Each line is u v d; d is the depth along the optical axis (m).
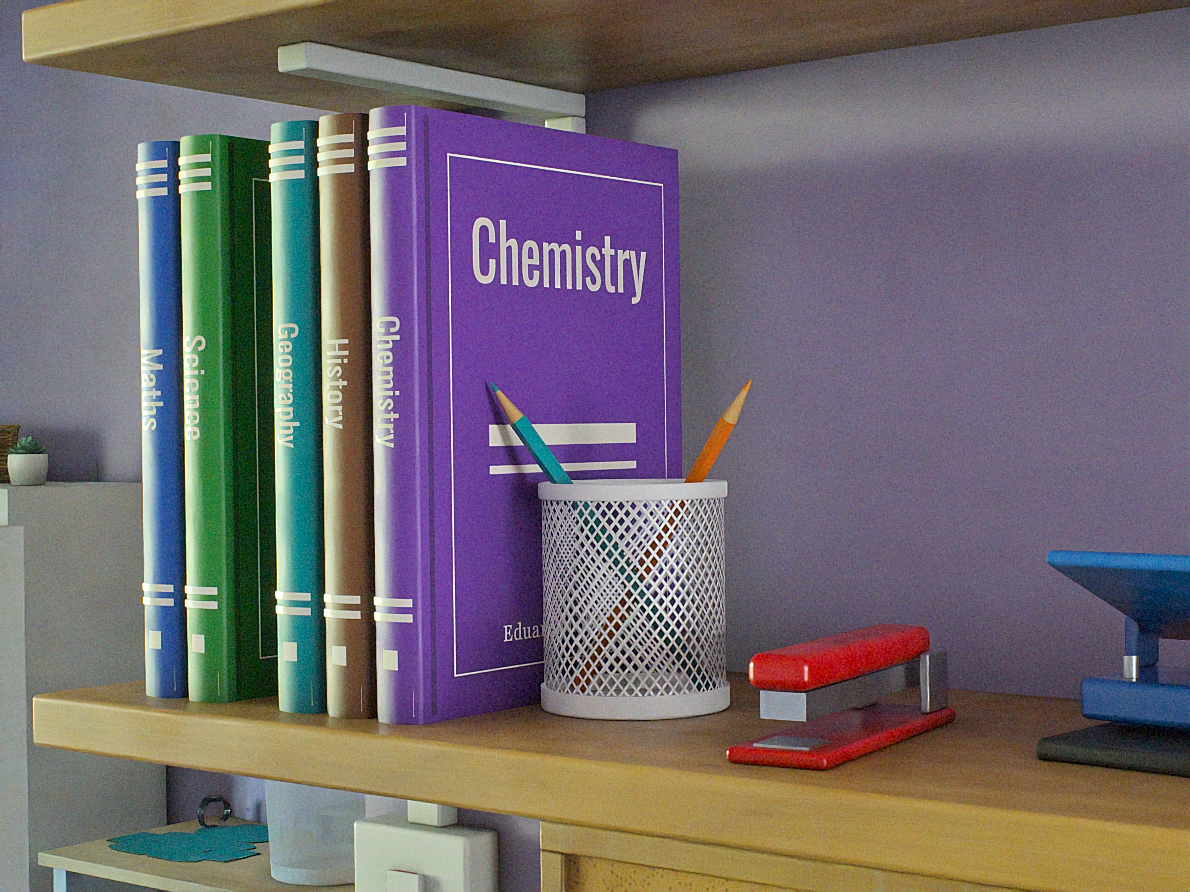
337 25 0.862
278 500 0.875
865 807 0.665
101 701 0.916
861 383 0.951
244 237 0.913
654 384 0.956
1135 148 0.865
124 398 4.413
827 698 0.735
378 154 0.833
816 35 0.898
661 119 1.021
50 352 4.573
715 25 0.873
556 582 0.852
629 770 0.726
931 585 0.930
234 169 0.909
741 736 0.789
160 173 0.921
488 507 0.862
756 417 0.988
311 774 0.828
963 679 0.921
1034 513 0.897
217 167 0.902
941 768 0.710
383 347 0.833
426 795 0.788
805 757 0.710
